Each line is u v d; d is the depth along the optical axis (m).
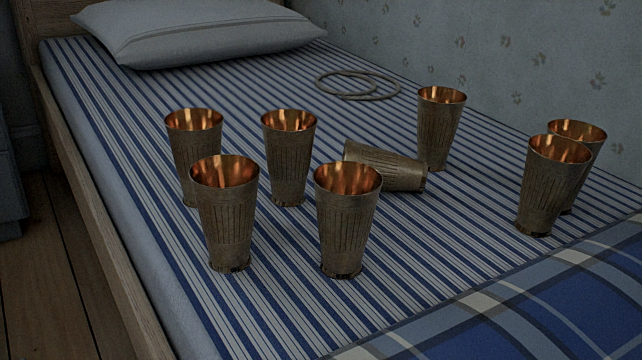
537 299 0.593
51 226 1.497
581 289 0.610
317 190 0.598
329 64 1.428
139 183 0.834
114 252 0.808
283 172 0.758
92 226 0.954
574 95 1.055
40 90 1.387
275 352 0.548
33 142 1.722
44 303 1.230
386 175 0.806
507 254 0.715
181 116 0.767
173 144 0.727
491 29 1.192
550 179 0.693
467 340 0.533
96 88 1.190
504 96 1.204
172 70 1.326
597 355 0.534
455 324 0.557
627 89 0.963
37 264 1.350
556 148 0.744
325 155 0.951
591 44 1.001
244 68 1.366
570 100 1.065
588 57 1.012
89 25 1.394
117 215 0.851
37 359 1.089
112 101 1.127
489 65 1.220
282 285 0.639
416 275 0.668
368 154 0.807
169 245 0.698
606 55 0.981
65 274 1.322
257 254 0.690
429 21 1.353
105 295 1.263
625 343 0.551
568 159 0.738
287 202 0.792
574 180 0.694
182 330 0.603
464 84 1.300
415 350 0.519
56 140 1.276
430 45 1.370
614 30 0.958
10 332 1.149
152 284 0.704
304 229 0.745
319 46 1.579
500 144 1.025
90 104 1.107
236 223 0.612
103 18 1.359
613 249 0.685
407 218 0.782
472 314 0.572
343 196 0.577
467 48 1.265
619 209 0.831
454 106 0.842
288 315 0.595
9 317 1.187
